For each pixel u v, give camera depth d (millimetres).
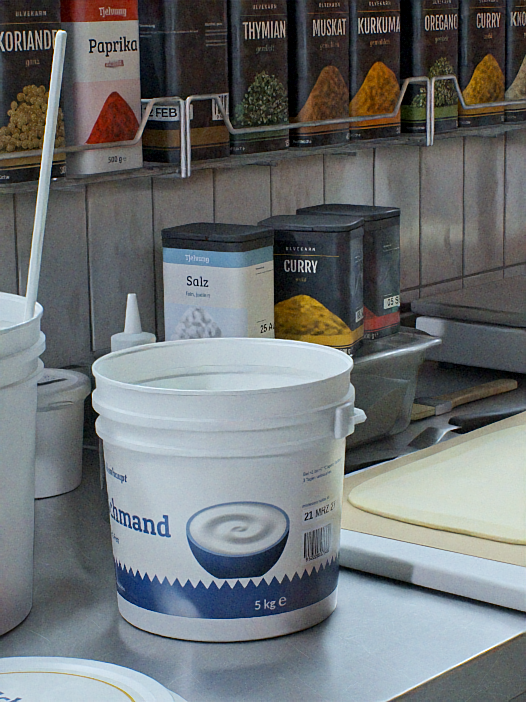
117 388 1336
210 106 1964
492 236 2596
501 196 2602
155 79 1930
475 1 2324
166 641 1354
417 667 1294
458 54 2331
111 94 1848
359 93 2170
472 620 1388
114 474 1367
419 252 2467
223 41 1967
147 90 1941
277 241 1844
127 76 1865
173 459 1320
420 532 1535
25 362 1338
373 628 1374
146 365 1468
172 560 1341
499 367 2221
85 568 1528
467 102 2342
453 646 1334
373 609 1416
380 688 1257
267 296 1810
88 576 1507
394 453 1870
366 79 2175
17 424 1350
